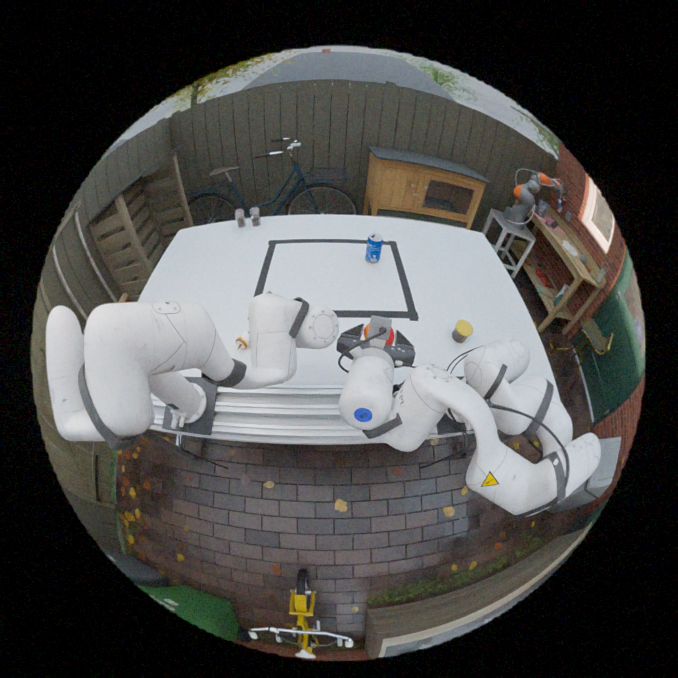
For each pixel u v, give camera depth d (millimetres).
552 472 229
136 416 193
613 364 1324
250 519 1265
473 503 1334
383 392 357
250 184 2180
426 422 343
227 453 1466
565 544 692
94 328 165
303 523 1281
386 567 1136
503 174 1878
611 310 1314
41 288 429
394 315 935
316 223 1230
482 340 900
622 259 845
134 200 1323
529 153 1469
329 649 670
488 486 296
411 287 1015
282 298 401
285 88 1234
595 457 219
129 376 193
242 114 1433
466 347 880
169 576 894
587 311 1708
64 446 701
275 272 1028
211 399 706
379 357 433
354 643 732
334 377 802
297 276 1018
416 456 1513
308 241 1143
